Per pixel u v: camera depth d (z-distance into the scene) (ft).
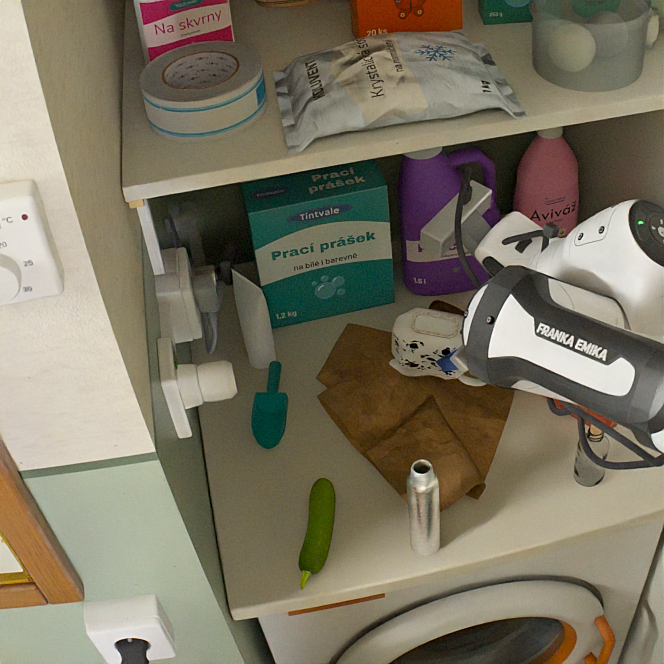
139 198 2.981
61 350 2.244
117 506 2.628
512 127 3.190
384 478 3.821
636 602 4.782
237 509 3.699
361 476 3.833
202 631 3.143
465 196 3.074
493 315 2.463
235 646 3.256
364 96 3.088
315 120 3.060
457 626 4.087
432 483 3.250
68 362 2.271
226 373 3.142
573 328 2.231
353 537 3.582
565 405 2.665
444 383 4.226
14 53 1.790
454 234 3.050
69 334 2.222
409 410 4.042
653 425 1.965
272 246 4.286
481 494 3.735
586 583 4.518
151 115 3.152
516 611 4.145
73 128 2.198
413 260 4.577
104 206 2.520
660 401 1.950
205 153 3.081
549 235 2.924
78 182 2.147
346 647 4.325
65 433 2.408
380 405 4.036
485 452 3.885
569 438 3.950
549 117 3.205
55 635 2.984
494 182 4.474
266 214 4.179
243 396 4.212
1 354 2.205
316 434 4.025
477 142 5.079
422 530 3.384
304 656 4.240
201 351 4.449
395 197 5.149
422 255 4.544
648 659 4.897
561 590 4.273
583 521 3.593
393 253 4.885
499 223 3.037
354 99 3.081
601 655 4.478
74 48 2.400
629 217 2.596
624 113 3.276
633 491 3.695
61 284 2.041
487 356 2.460
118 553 2.763
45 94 1.887
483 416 4.022
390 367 4.161
